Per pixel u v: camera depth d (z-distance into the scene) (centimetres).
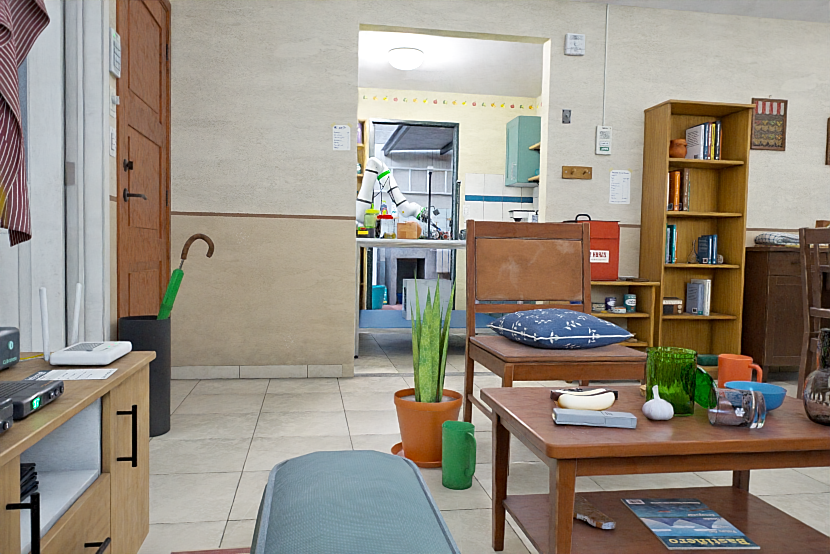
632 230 408.0
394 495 45.0
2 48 146.8
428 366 229.1
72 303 243.4
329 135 374.3
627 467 124.6
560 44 393.9
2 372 125.4
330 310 379.8
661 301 384.0
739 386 153.1
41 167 234.4
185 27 358.4
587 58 397.1
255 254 371.1
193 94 361.0
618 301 409.0
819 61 422.9
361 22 373.8
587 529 145.8
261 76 366.4
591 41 397.0
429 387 229.9
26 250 235.8
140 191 302.1
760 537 143.4
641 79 403.6
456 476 204.8
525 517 151.8
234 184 367.1
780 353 386.7
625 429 129.3
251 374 374.2
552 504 123.4
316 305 378.3
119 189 262.9
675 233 389.3
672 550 136.2
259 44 365.3
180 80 359.5
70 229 241.9
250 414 293.5
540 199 406.7
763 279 386.4
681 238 412.5
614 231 377.6
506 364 216.1
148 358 147.0
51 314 237.8
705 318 391.6
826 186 428.7
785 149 420.4
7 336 125.9
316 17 369.6
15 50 162.5
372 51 501.8
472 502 195.4
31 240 235.0
